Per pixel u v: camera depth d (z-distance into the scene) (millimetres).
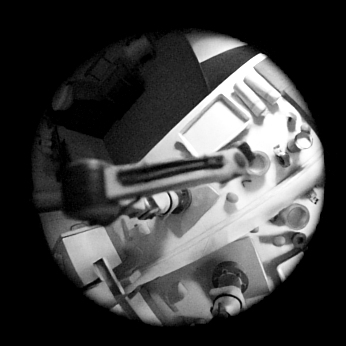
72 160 1400
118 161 2119
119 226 882
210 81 909
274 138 540
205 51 717
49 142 1229
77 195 124
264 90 513
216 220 631
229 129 615
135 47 1649
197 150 675
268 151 549
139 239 811
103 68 2034
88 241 694
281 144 528
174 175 172
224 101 626
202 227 657
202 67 771
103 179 144
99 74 2083
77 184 128
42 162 1148
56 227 945
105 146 2263
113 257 745
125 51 1686
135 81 2033
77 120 1732
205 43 717
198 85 1614
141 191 155
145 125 1923
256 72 566
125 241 858
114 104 1919
